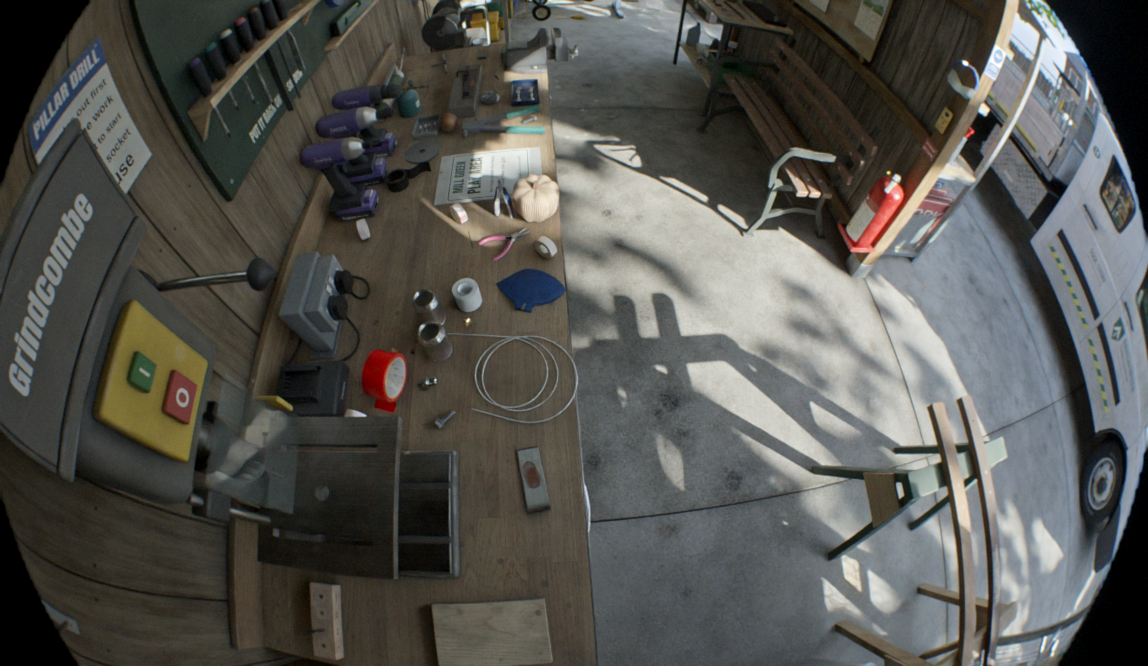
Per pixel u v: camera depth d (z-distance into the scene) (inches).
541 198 38.61
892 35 53.31
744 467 65.28
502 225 42.09
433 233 41.71
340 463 21.52
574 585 26.94
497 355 35.29
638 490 63.94
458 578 27.01
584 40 136.23
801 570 56.65
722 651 51.37
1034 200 73.03
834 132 70.96
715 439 67.64
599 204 92.27
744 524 60.87
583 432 68.41
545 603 26.32
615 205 92.18
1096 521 35.21
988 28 26.80
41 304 3.33
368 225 42.53
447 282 38.79
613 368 73.73
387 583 26.52
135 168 15.57
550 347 35.65
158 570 15.46
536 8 141.32
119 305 6.60
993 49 28.43
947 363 73.74
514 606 25.59
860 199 79.48
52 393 3.66
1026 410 66.76
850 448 66.01
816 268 84.95
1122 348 34.66
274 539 19.15
